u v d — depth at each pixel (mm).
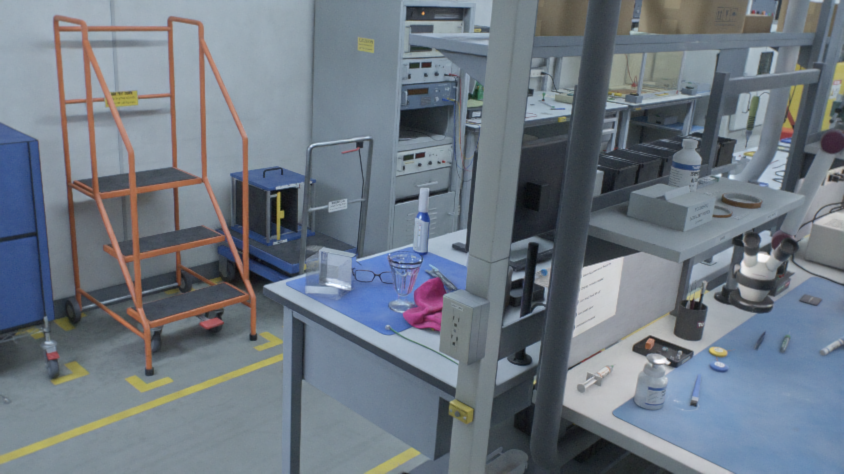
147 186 3580
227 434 2990
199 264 4344
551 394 1560
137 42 3738
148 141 3919
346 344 1965
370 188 4371
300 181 4182
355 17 4192
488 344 1475
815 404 1702
